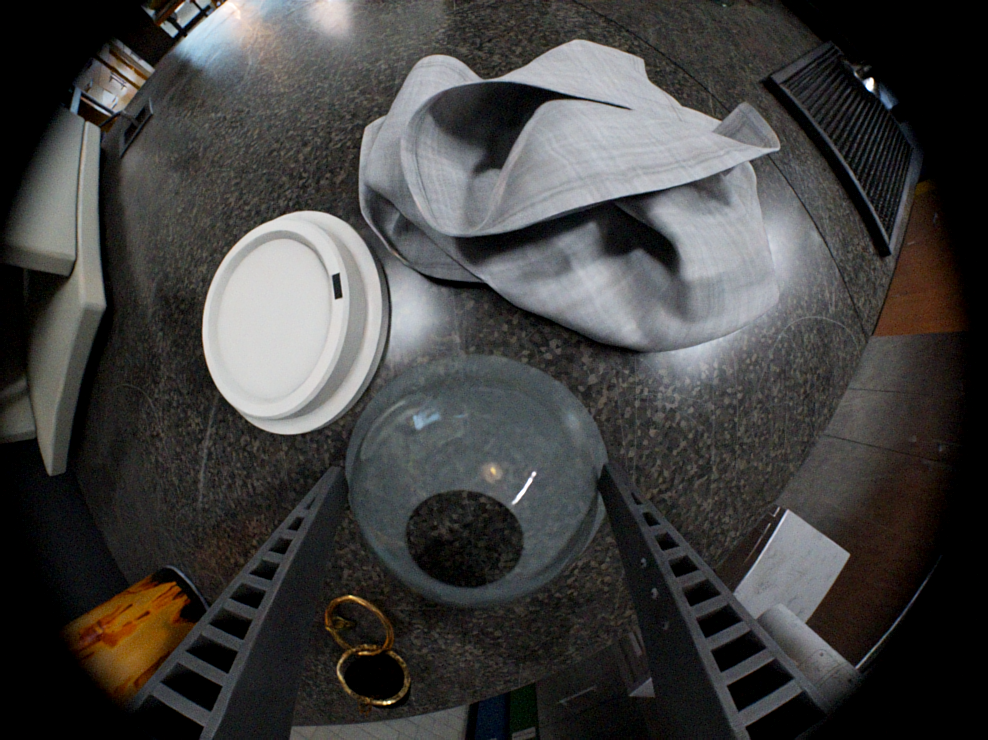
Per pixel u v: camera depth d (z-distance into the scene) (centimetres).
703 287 8.0
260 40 12.3
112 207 13.6
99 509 14.5
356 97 11.8
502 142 11.2
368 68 11.8
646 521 7.6
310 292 10.6
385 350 11.9
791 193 10.4
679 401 11.3
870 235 9.7
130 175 13.4
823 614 32.4
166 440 13.0
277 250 10.7
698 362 11.2
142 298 13.1
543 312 10.6
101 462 14.1
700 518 11.3
